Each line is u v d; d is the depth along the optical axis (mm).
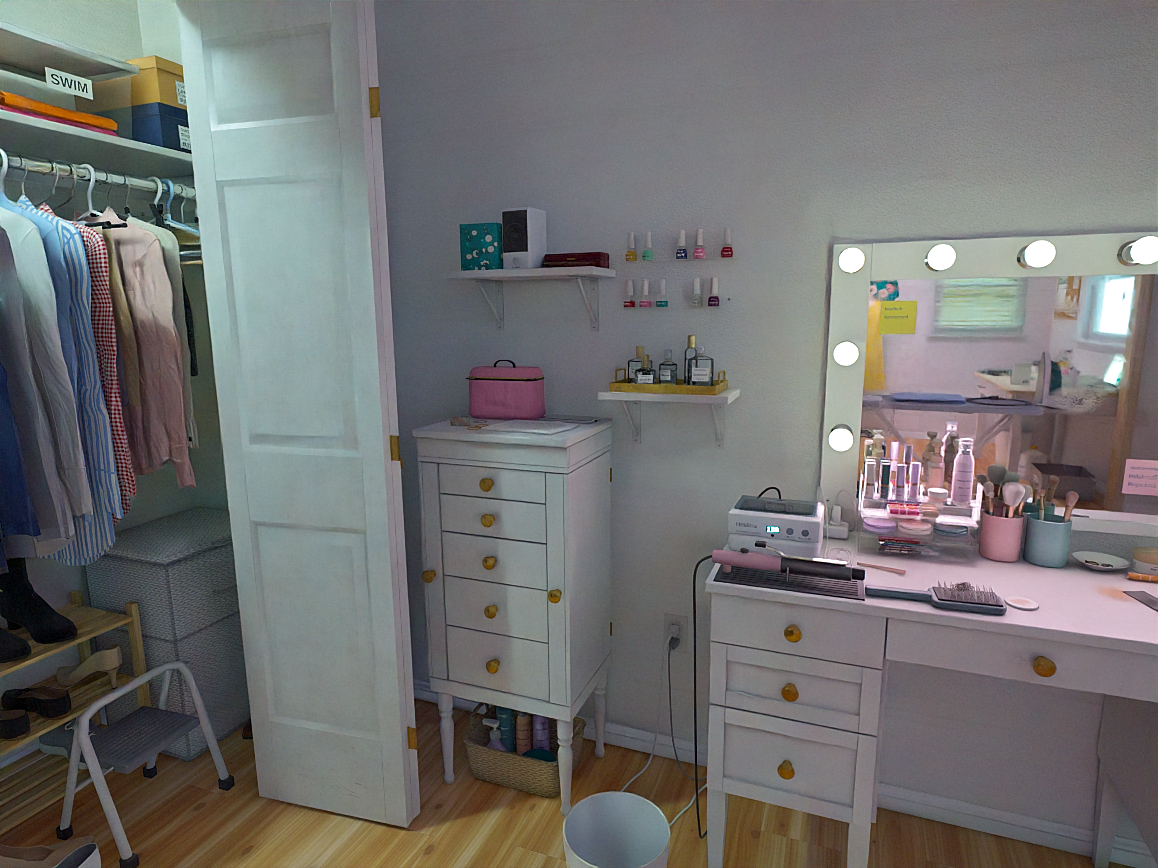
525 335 1979
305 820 1798
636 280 1832
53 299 1471
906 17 1508
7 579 1829
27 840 1738
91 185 1739
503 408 1864
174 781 1953
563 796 1792
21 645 1712
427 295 2077
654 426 1882
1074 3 1398
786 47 1605
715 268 1750
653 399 1682
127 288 1735
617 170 1800
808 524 1494
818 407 1715
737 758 1469
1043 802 1678
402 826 1752
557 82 1819
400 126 2014
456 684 1838
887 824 1766
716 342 1781
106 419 1586
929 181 1545
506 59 1860
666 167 1753
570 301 1911
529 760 1848
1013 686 1659
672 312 1810
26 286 1477
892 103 1546
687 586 1926
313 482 1641
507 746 2041
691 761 2005
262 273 1580
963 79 1489
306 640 1734
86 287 1538
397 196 2058
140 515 2279
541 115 1851
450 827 1769
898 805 1802
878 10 1525
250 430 1675
